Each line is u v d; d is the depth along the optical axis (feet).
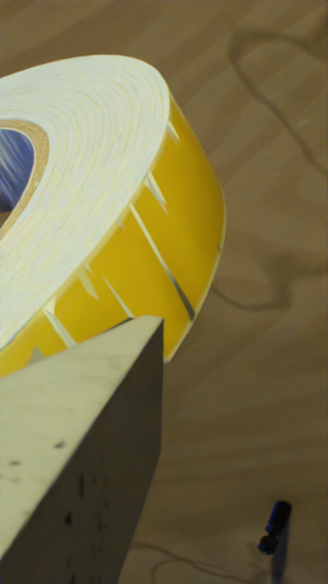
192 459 1.463
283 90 0.964
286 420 1.317
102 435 0.263
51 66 0.595
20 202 0.443
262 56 0.945
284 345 1.217
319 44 0.912
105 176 0.418
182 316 0.406
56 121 0.506
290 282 1.140
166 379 1.351
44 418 0.250
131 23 0.974
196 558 1.672
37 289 0.364
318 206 1.048
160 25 0.963
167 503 1.577
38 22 1.015
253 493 1.467
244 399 1.319
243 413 1.341
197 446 1.434
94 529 0.258
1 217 1.249
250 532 1.548
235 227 1.114
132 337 0.340
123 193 0.394
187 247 0.416
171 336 0.399
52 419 0.250
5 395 0.268
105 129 0.461
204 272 0.424
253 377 1.281
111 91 0.502
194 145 0.465
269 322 1.199
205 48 0.963
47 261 0.379
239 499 1.492
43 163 0.468
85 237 0.378
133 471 0.319
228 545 1.601
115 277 0.376
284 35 0.919
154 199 0.402
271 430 1.344
